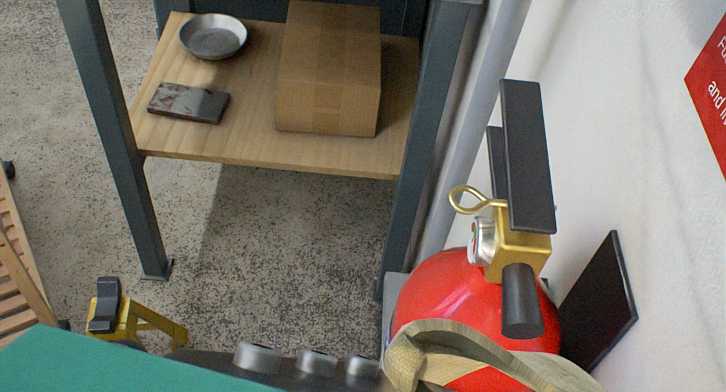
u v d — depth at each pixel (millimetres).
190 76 1220
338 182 1556
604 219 399
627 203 370
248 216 1465
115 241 1387
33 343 60
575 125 465
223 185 1515
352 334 1303
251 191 1512
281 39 1318
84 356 60
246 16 1469
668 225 322
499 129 392
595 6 449
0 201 1335
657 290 327
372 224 1485
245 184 1523
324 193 1530
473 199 788
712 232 284
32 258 1244
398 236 1186
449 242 922
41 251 1353
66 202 1439
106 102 953
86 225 1406
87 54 883
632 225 361
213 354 85
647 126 355
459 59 989
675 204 318
